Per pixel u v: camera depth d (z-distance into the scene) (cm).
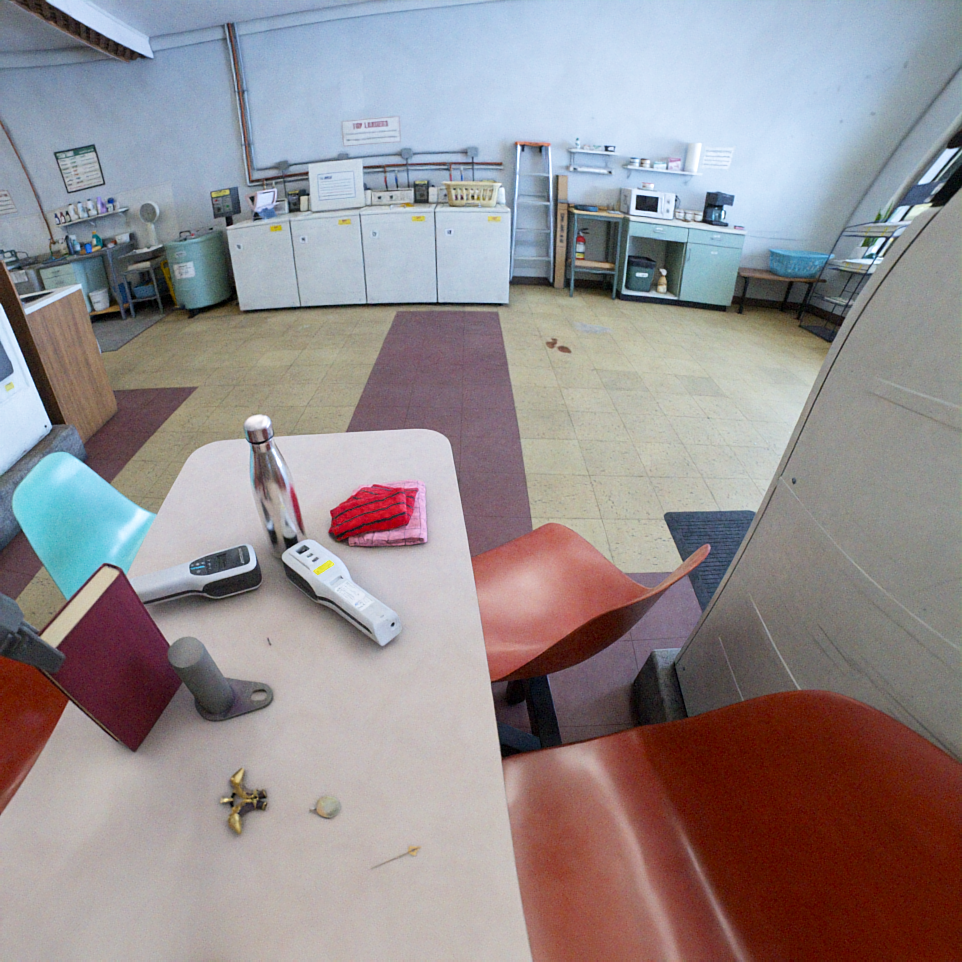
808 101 344.6
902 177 350.9
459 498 90.9
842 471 56.7
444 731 53.5
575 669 133.5
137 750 50.3
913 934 40.7
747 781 53.3
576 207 406.9
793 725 48.2
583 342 348.5
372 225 397.2
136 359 383.8
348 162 412.7
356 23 354.4
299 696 58.5
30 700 74.1
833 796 44.8
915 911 40.4
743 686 76.1
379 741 52.8
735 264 391.9
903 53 329.5
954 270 45.3
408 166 435.1
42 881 39.6
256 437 66.4
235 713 55.4
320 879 39.0
